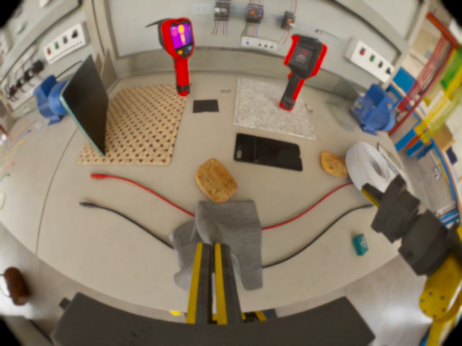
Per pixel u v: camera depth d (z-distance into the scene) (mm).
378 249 250
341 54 419
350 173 318
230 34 410
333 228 275
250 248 244
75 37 221
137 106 387
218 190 269
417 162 1845
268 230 265
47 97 252
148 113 374
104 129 323
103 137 307
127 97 409
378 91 352
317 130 418
